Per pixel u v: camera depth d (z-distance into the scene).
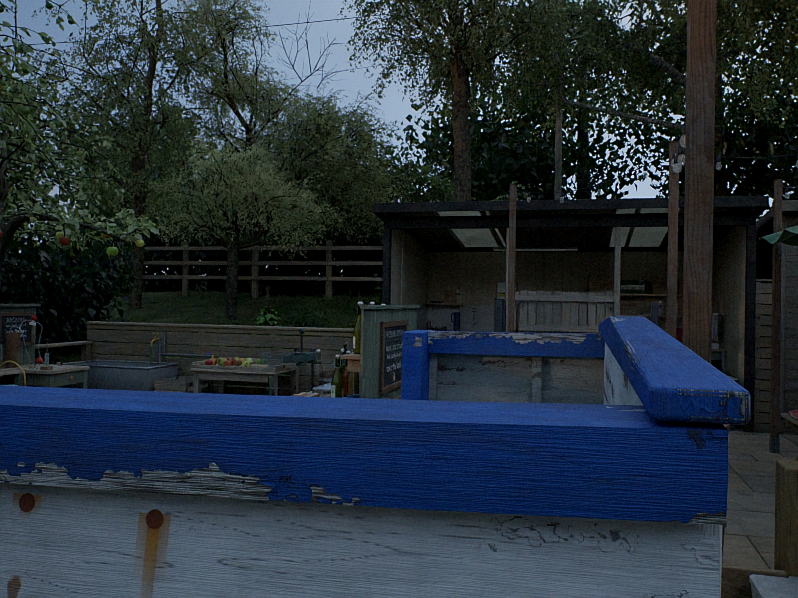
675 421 0.499
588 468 0.481
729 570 1.516
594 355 1.935
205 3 18.192
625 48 14.843
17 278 9.728
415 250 10.792
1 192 6.565
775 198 7.086
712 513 0.470
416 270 10.878
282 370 6.159
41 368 5.830
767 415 8.192
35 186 7.991
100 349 7.193
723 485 0.467
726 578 1.518
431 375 2.109
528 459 0.489
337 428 0.517
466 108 14.418
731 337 9.066
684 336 1.984
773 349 7.078
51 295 10.598
